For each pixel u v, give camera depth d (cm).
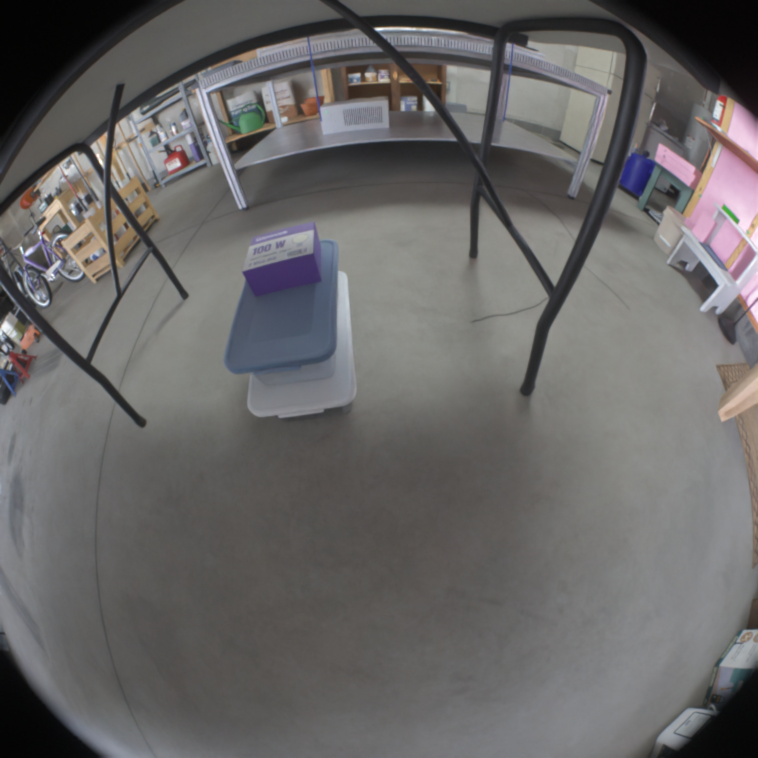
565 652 31.7
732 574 23.7
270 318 41.5
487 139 41.2
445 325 66.9
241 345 39.3
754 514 28.6
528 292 71.7
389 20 17.3
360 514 48.7
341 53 46.6
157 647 31.9
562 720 21.5
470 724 26.0
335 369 48.7
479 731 24.6
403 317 68.5
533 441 52.9
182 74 17.7
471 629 37.5
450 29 18.6
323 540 46.7
